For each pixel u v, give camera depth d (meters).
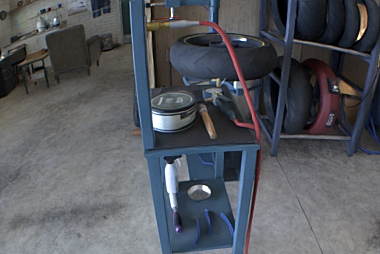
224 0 1.640
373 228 1.683
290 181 1.945
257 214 1.735
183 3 1.404
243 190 0.921
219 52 1.212
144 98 0.651
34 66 4.327
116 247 1.563
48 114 2.779
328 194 1.874
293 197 1.841
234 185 1.901
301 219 1.717
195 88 1.064
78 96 3.053
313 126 1.981
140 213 1.730
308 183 1.940
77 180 1.945
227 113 0.860
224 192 1.382
